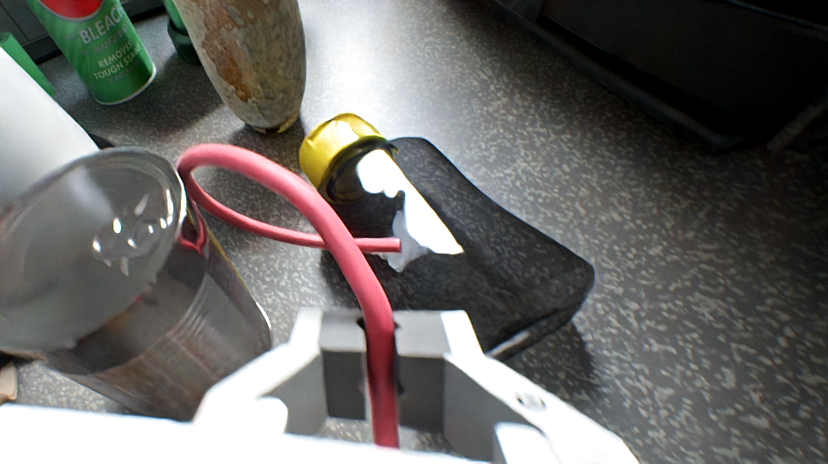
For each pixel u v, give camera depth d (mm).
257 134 307
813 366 153
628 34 218
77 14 330
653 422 153
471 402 72
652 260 182
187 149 321
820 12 168
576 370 167
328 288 218
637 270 181
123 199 139
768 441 145
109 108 393
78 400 223
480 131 248
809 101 170
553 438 57
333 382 85
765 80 177
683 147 207
